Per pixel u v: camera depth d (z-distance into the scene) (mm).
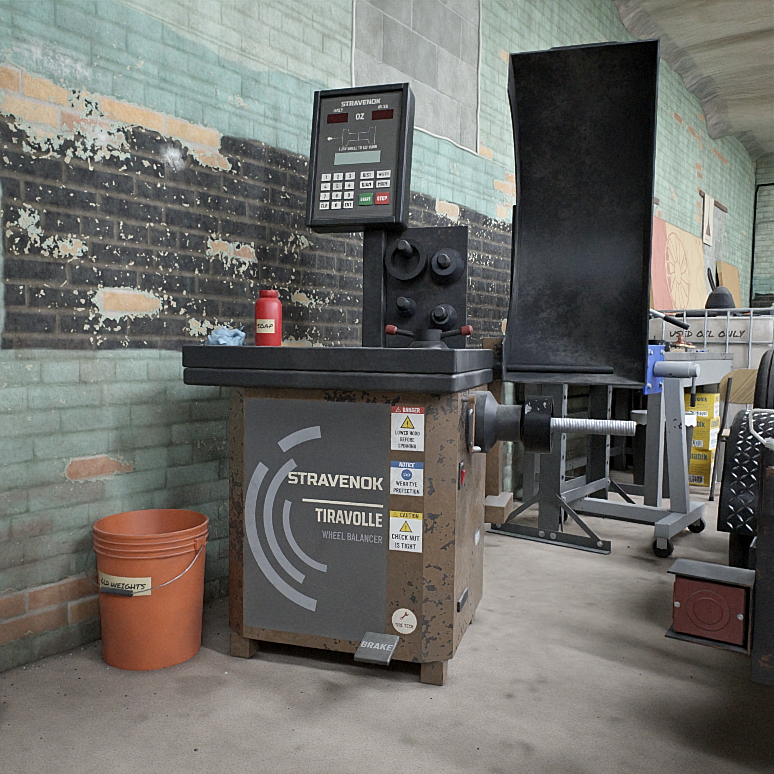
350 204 2258
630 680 1878
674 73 6065
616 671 1929
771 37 5521
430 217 3308
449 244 2259
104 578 1896
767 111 6623
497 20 3703
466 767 1477
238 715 1671
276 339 1939
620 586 2626
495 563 2884
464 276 2251
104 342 2050
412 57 3142
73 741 1551
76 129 1955
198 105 2265
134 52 2079
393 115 2252
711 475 4607
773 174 8676
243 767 1465
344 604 1860
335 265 2818
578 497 3354
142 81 2104
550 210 2677
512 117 2387
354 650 1860
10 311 1840
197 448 2327
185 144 2236
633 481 4390
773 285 8724
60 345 1946
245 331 2464
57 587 1974
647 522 3561
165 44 2162
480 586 2254
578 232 2662
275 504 1901
